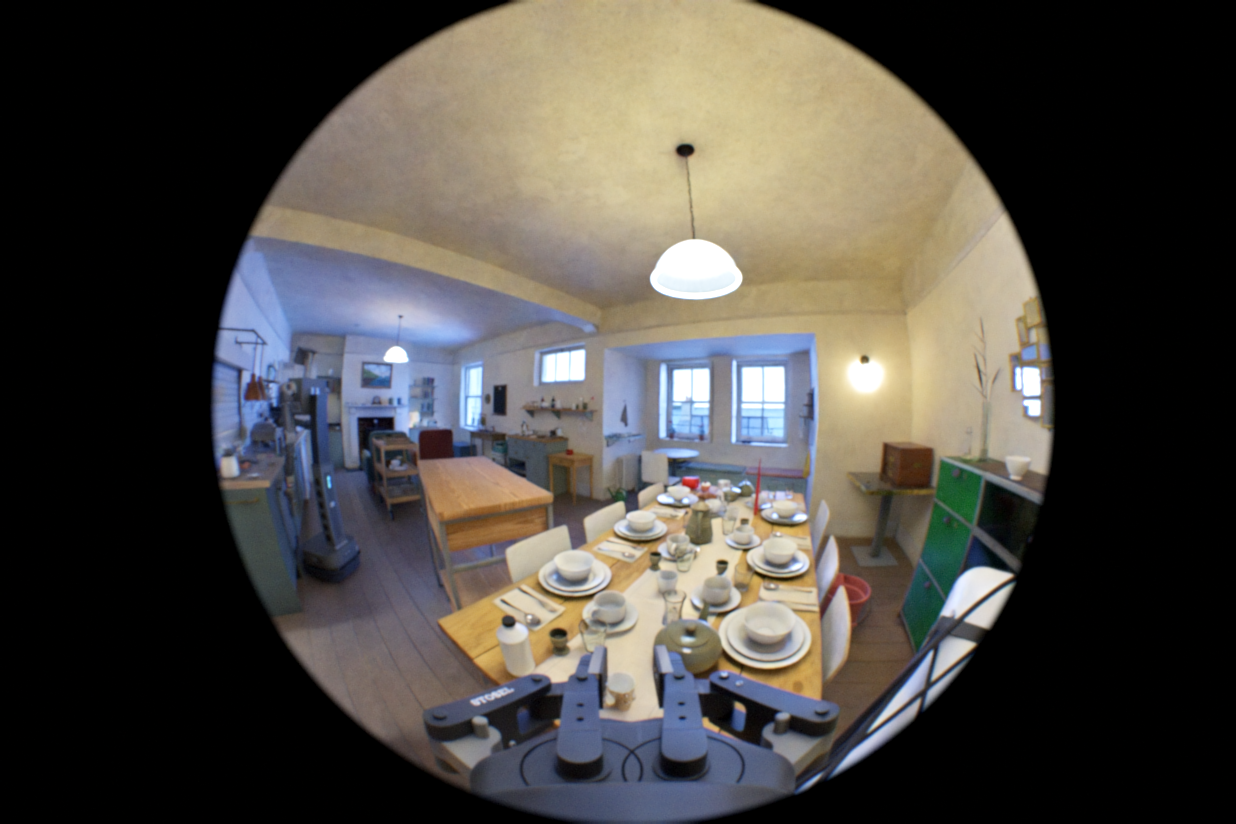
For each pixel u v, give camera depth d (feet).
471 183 4.149
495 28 1.072
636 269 8.899
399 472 8.337
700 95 2.475
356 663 1.969
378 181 3.118
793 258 7.117
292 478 3.298
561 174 4.359
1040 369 1.155
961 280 3.079
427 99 1.852
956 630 0.275
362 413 13.982
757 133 3.042
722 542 3.853
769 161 3.643
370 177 2.908
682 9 1.042
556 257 7.920
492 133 2.997
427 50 1.008
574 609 2.356
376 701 1.502
